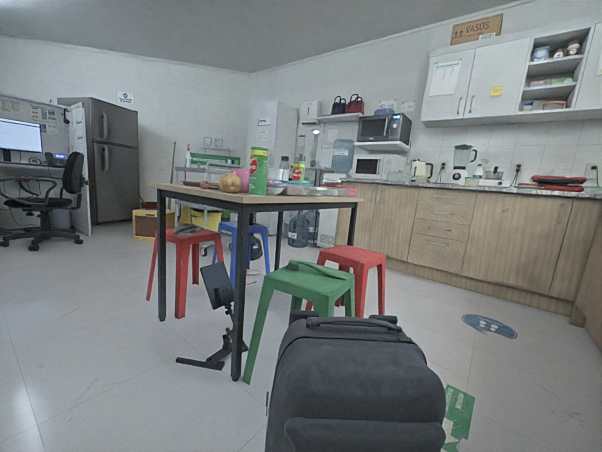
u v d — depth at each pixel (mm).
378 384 459
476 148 2512
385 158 2666
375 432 448
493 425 926
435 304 1910
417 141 2825
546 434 908
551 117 2081
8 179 2122
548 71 2094
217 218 2687
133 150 3816
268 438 523
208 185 1091
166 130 4237
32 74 3816
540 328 1681
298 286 896
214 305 1090
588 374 1257
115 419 827
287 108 3555
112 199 3609
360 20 2684
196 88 4193
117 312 1440
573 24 1848
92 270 1985
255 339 994
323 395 445
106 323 1330
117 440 764
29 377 959
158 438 780
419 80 2769
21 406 844
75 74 3900
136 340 1218
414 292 2106
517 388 1121
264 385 1017
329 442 439
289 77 3806
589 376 1243
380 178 2716
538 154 2249
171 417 851
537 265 1890
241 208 901
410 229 2407
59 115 3081
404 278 2428
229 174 970
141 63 4009
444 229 2237
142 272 2031
